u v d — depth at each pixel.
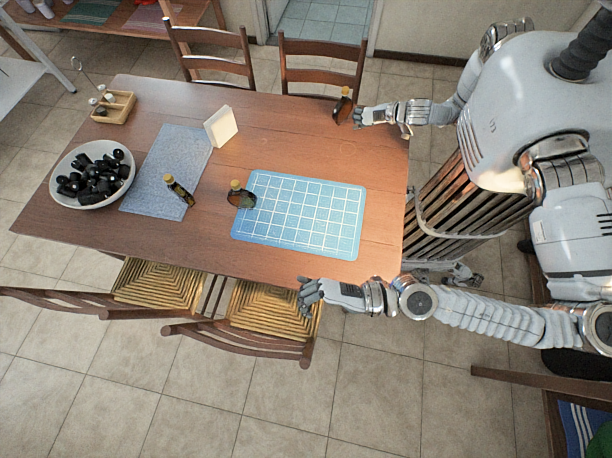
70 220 0.963
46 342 1.512
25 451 1.315
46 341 1.514
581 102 0.491
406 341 1.470
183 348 1.482
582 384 0.826
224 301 1.578
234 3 2.233
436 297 0.436
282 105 1.161
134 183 1.014
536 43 0.560
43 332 1.534
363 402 1.362
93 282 1.643
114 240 0.928
